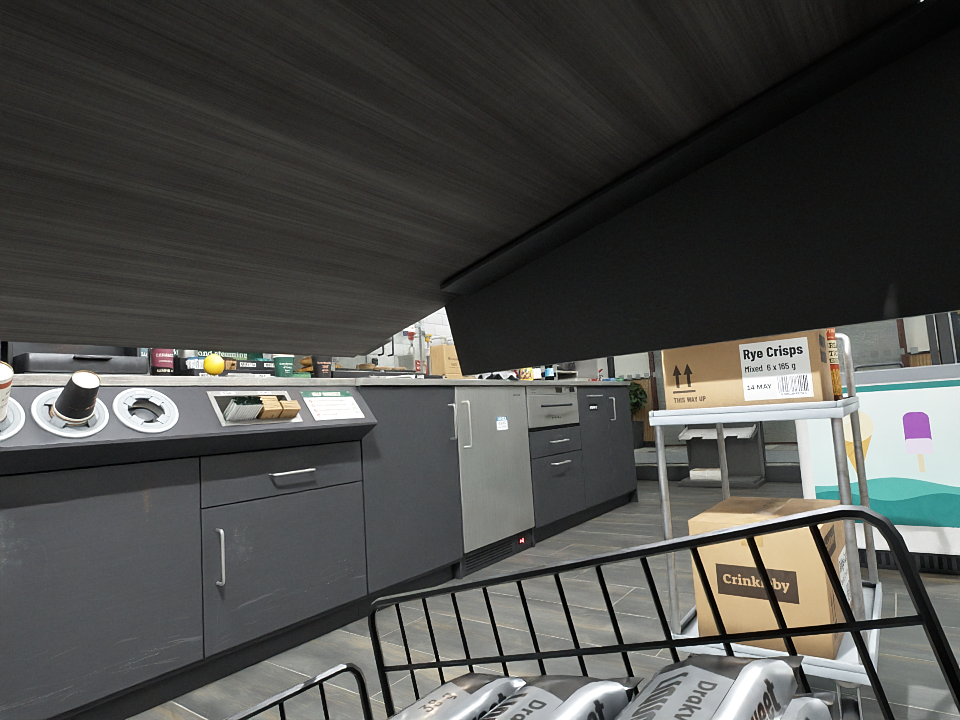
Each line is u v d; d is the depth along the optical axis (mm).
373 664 1808
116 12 89
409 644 1950
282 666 1834
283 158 133
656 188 191
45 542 1400
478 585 252
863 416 2447
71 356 1660
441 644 1933
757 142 175
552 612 2169
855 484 2455
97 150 115
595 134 157
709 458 5270
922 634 1750
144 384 1647
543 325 220
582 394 3872
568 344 213
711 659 142
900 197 153
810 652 1227
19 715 1322
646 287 196
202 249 160
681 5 119
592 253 209
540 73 128
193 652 1656
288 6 96
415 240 189
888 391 2398
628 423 4464
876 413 2420
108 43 94
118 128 111
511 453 3103
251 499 1856
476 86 127
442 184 161
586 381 3909
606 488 4018
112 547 1518
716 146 174
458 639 1967
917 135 151
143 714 1570
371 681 1690
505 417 3093
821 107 165
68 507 1448
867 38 143
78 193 126
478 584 252
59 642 1400
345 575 2125
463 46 115
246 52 103
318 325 238
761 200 174
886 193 155
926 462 2313
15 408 1355
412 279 218
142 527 1583
